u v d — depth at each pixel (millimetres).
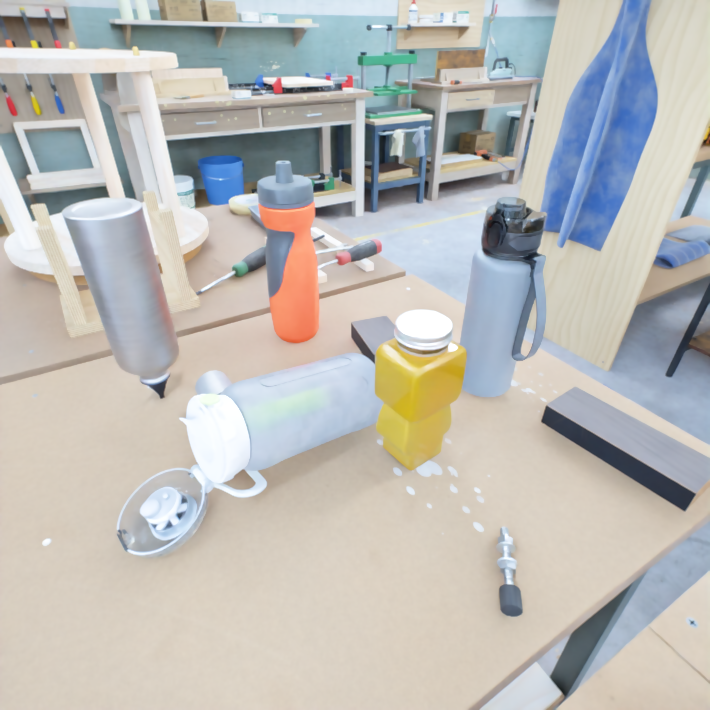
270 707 331
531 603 390
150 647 363
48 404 599
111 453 529
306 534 442
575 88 1636
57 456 526
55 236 704
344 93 2947
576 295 1886
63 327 755
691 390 1775
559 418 545
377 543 434
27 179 2818
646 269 1626
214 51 3031
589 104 1609
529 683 805
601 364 1883
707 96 1353
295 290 659
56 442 543
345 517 457
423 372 419
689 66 1369
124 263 478
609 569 415
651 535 443
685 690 342
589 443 524
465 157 3958
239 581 405
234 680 344
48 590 401
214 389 556
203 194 3213
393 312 797
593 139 1532
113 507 469
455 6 3712
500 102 3713
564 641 1046
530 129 4770
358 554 425
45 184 2658
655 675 349
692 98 1383
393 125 3301
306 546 432
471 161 3901
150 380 580
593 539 439
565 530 447
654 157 1507
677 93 1410
